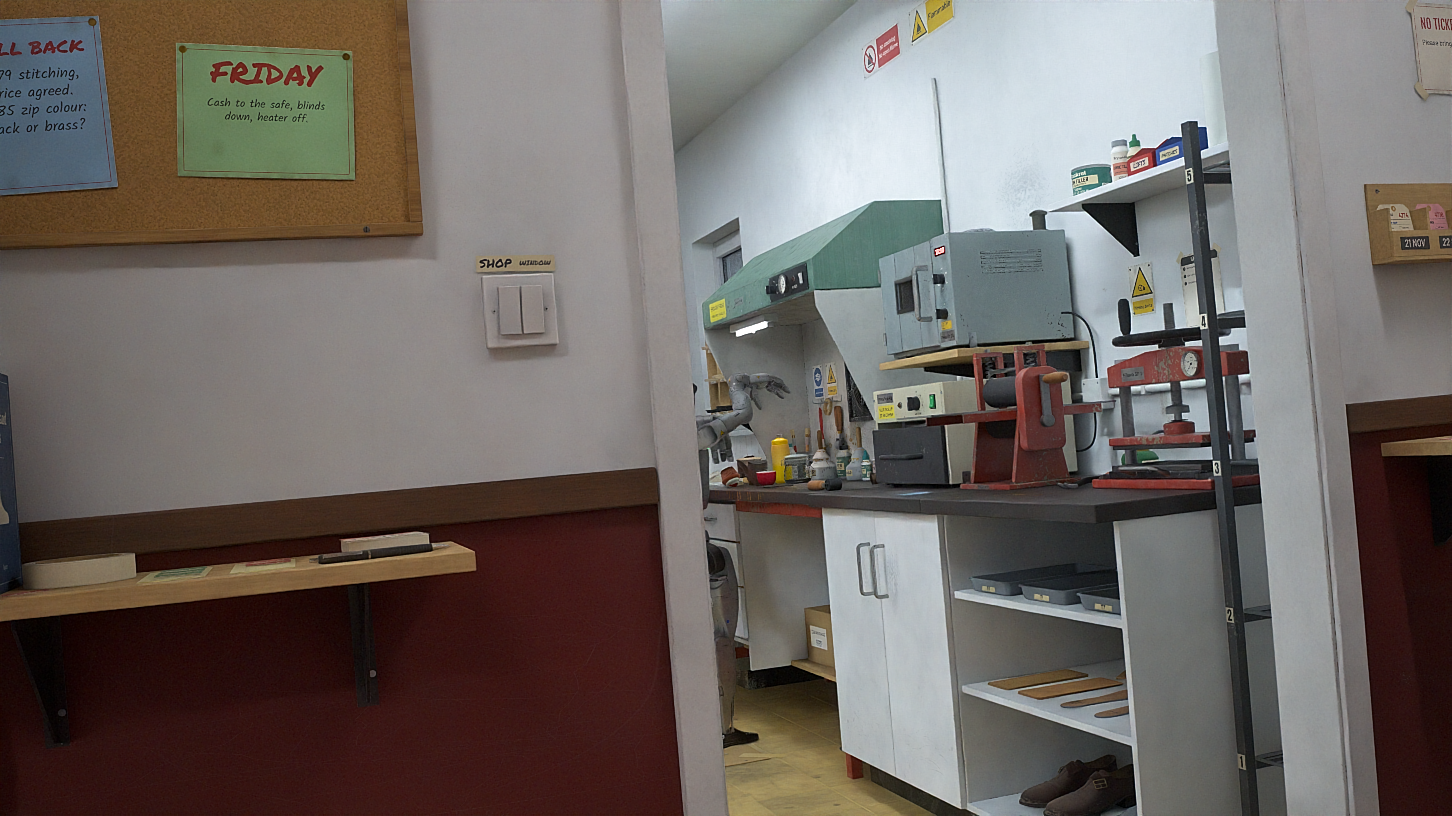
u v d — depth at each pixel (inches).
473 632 57.96
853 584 147.03
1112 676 124.39
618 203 61.17
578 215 60.51
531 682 58.70
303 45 56.41
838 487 158.46
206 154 54.81
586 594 59.72
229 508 54.46
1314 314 73.85
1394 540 75.59
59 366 52.99
